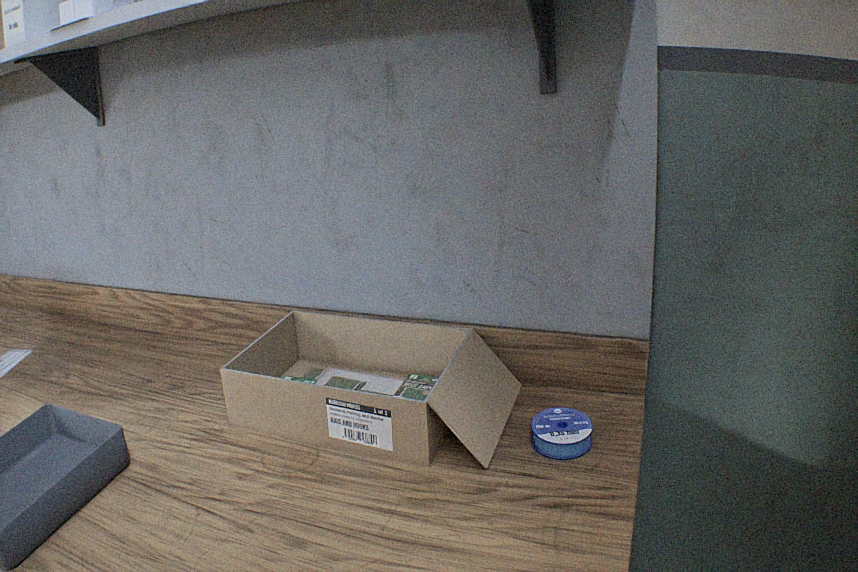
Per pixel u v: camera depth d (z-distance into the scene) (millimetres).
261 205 1115
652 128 835
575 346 965
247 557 689
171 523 744
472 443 816
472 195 964
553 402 955
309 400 878
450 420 815
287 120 1045
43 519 696
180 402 1027
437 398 825
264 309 1171
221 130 1102
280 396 897
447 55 914
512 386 969
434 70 929
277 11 993
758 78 768
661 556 1034
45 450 888
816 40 719
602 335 951
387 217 1029
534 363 999
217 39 1051
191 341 1254
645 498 1014
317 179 1057
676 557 1023
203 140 1123
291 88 1025
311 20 976
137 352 1219
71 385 1097
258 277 1164
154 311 1292
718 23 768
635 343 926
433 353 1034
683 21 787
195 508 772
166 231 1222
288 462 861
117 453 834
